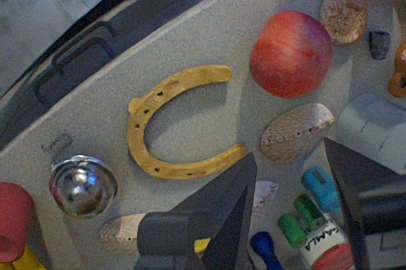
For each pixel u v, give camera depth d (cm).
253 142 41.5
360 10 34.5
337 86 40.8
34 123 32.5
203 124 38.0
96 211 32.0
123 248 41.6
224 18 32.1
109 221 41.5
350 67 39.8
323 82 39.8
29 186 35.4
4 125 54.8
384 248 6.6
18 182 34.7
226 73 33.7
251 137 41.0
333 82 40.3
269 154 41.3
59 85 49.0
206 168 40.0
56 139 33.4
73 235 41.3
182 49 32.7
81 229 41.2
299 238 46.4
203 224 10.2
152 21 46.5
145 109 32.9
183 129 37.6
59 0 25.3
